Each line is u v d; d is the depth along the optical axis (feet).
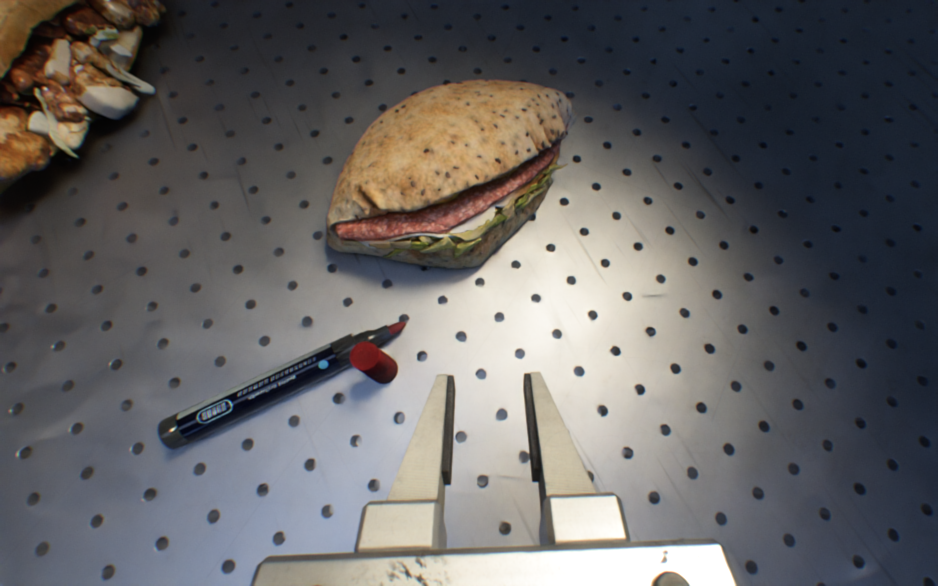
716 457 0.757
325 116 0.974
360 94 0.998
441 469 0.366
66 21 0.858
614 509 0.320
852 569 0.706
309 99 0.988
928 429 0.786
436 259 0.799
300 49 1.037
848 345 0.835
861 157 0.989
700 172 0.959
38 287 0.816
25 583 0.659
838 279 0.882
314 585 0.227
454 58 1.045
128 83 0.996
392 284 0.844
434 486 0.343
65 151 0.844
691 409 0.783
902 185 0.966
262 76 1.006
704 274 0.875
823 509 0.748
